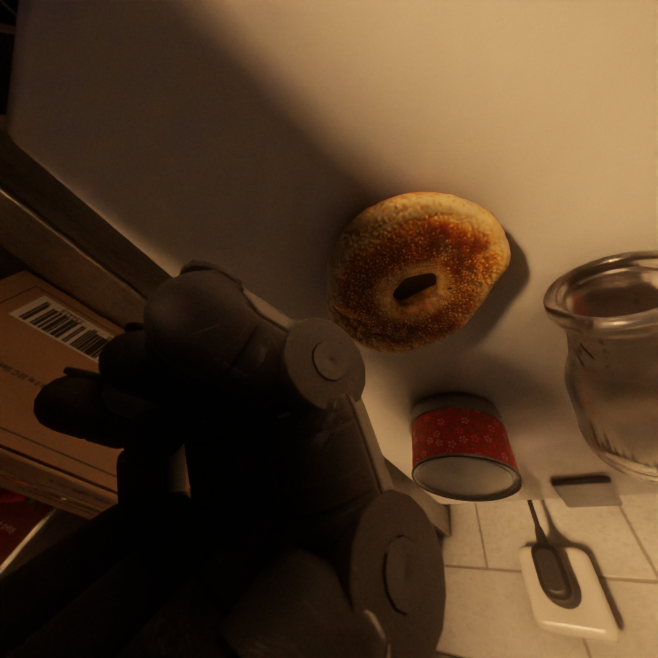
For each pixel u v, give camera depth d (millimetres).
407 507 58
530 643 345
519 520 434
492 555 426
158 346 53
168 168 157
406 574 51
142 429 100
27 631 77
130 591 74
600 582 342
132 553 84
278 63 119
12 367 201
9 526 374
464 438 197
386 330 167
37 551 570
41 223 202
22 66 139
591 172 122
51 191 214
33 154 168
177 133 144
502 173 128
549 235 141
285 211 160
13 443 183
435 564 56
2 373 196
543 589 323
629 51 98
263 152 142
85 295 245
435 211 122
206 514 93
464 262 135
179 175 159
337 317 163
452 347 202
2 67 472
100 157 161
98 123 149
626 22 94
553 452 261
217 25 115
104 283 230
